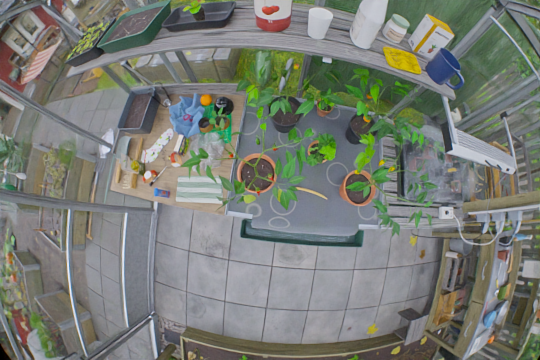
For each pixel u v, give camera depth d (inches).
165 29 15.03
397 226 17.23
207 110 35.40
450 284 42.21
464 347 19.76
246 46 14.28
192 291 54.71
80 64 14.54
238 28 14.62
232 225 60.85
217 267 57.24
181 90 35.07
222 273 56.80
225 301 54.48
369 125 31.43
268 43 14.06
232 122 34.89
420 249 58.30
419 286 54.45
